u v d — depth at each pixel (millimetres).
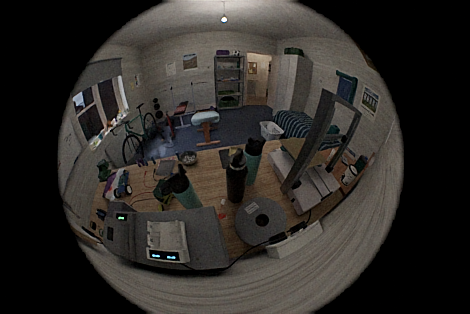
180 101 3057
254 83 4258
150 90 2412
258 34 1700
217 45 1977
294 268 80
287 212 440
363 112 741
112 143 1138
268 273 102
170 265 136
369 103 515
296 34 1011
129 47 681
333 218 235
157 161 670
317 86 1632
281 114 2040
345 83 870
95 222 241
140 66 1602
